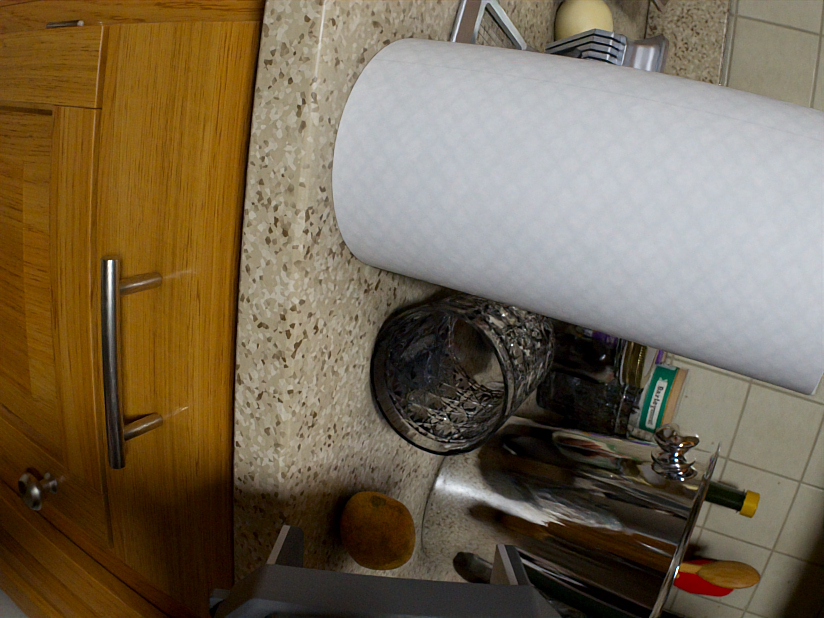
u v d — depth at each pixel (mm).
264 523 375
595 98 274
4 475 665
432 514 539
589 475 498
